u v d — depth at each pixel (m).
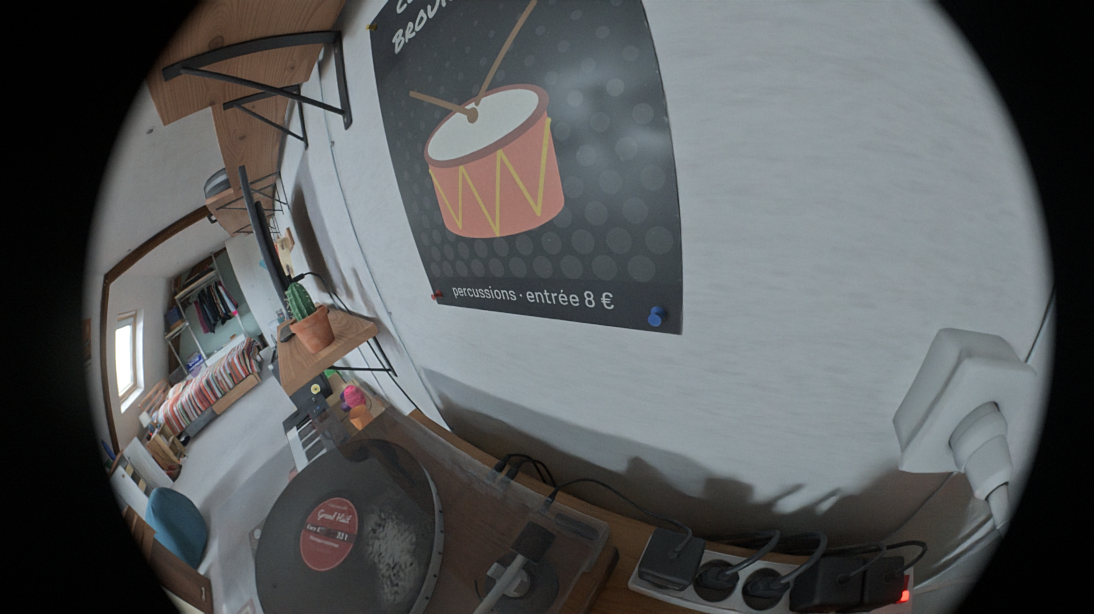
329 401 0.943
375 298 0.407
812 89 0.062
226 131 0.199
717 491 0.215
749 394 0.152
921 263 0.062
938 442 0.051
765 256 0.113
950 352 0.052
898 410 0.091
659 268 0.145
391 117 0.184
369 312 0.468
